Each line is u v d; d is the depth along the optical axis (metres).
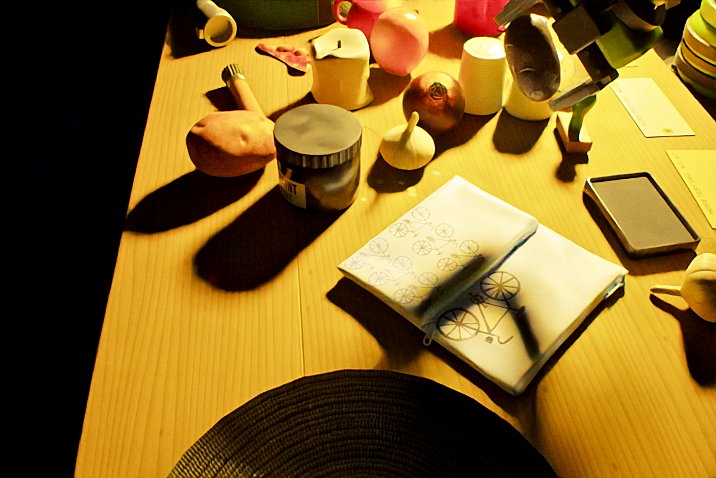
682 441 0.481
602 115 0.795
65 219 1.816
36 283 1.643
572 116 0.733
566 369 0.527
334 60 0.744
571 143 0.725
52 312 1.577
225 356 0.532
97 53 2.494
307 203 0.645
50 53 2.496
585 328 0.558
